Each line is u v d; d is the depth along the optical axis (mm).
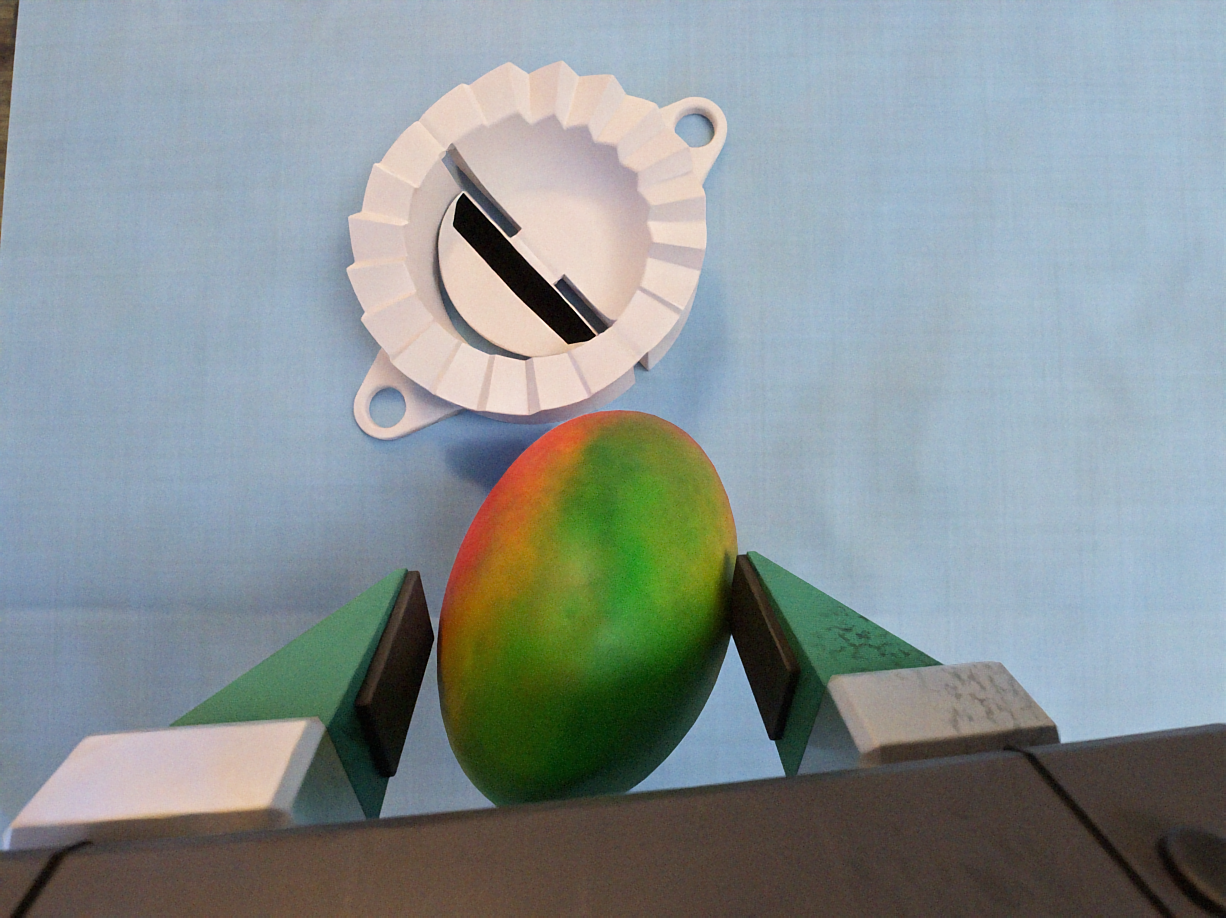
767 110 163
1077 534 156
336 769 59
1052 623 155
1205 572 155
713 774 155
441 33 166
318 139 165
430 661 158
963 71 162
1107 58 161
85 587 161
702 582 90
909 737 57
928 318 159
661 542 86
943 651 155
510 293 153
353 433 161
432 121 142
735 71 163
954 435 158
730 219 162
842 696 62
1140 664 154
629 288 147
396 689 76
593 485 90
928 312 159
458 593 89
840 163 162
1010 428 157
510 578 81
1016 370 158
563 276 154
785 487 158
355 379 162
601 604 76
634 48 164
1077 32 162
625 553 81
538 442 111
